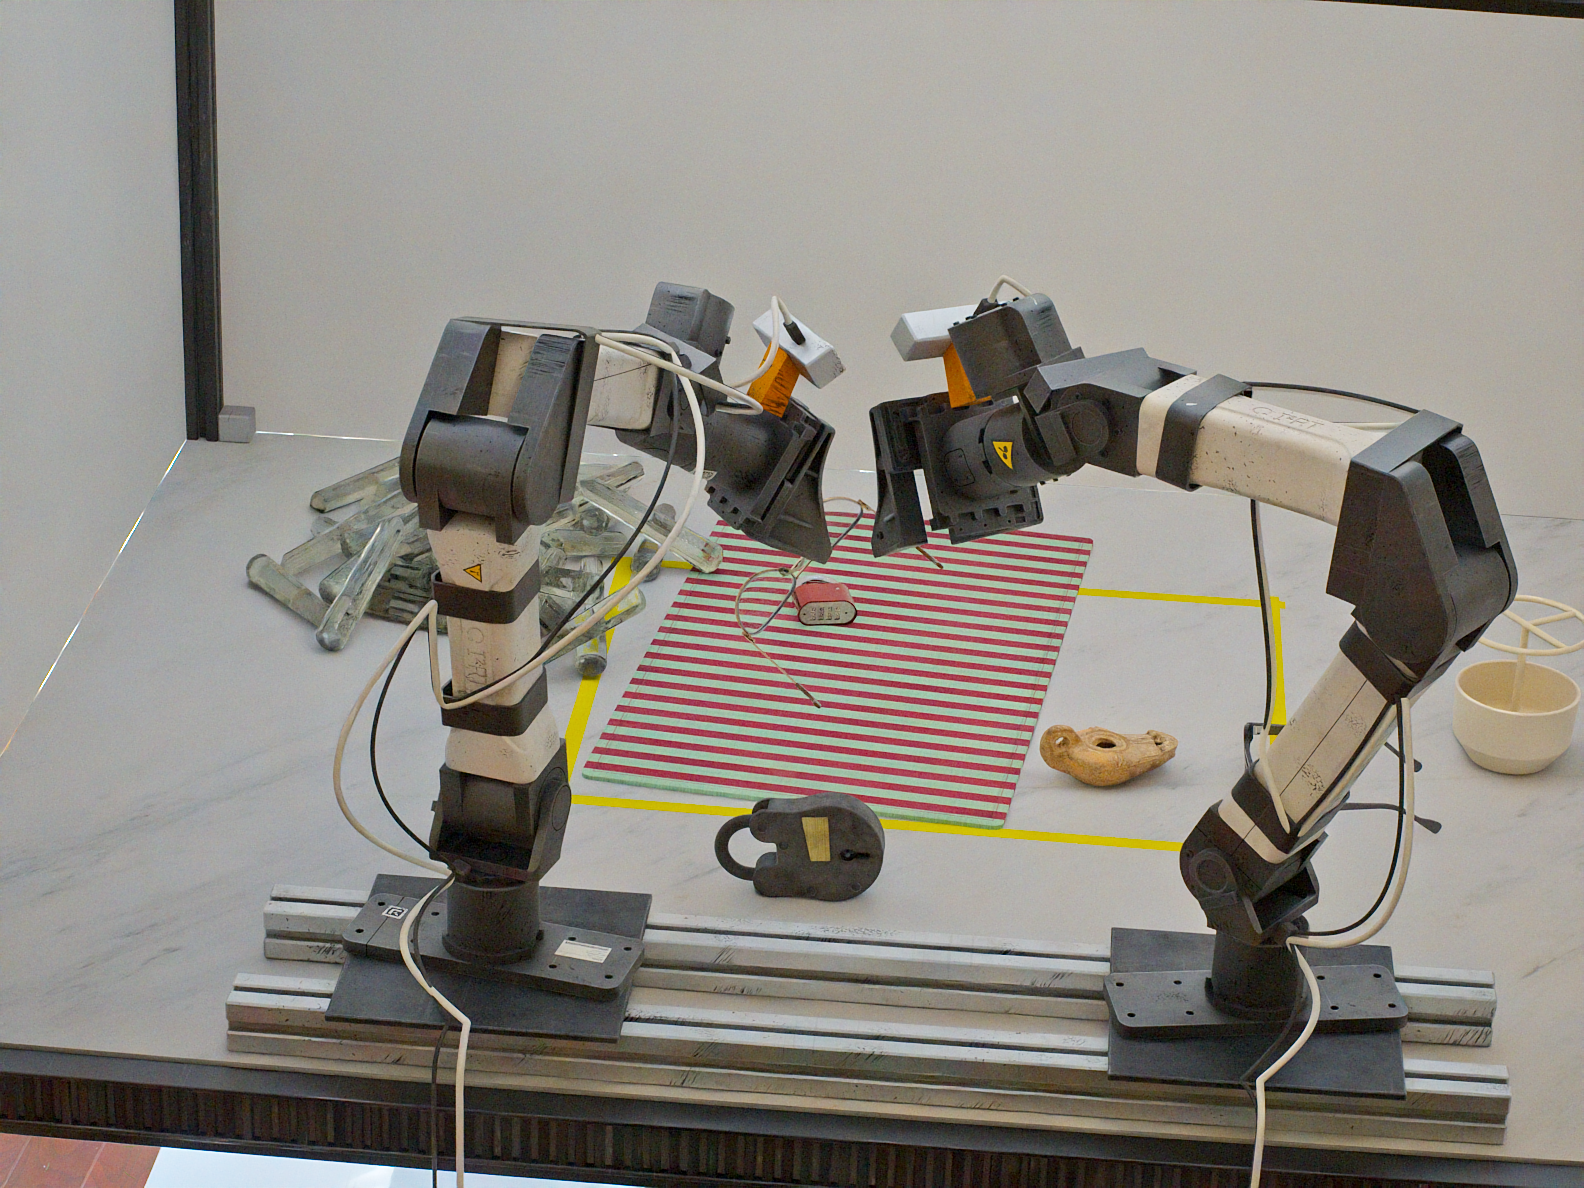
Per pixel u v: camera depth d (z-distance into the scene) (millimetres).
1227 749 3058
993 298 2611
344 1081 2576
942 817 2930
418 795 2940
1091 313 3450
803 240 3443
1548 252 3388
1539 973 2755
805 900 2816
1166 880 2861
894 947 2679
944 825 2927
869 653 3183
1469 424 3466
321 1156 2627
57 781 2938
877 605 3268
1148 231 3412
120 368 3272
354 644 3173
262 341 3530
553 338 2458
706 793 2958
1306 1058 2553
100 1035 2610
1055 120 3374
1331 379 3458
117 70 3179
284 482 3468
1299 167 3373
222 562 3309
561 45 3382
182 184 3437
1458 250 3394
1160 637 3240
